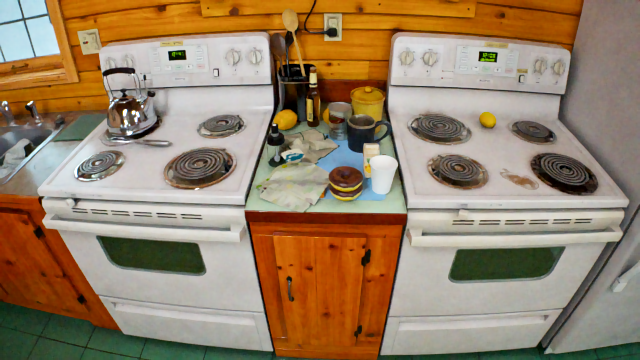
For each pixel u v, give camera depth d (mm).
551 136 1358
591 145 1250
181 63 1418
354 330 1374
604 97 1157
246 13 1385
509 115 1455
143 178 1144
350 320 1334
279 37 1416
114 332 1638
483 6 1330
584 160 1191
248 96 1498
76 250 1248
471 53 1341
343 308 1289
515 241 1026
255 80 1440
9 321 1614
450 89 1443
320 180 1114
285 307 1304
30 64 1642
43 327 1613
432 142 1288
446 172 1119
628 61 1010
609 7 1074
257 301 1335
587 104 1268
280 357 1573
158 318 1478
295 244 1106
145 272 1283
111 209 1098
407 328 1415
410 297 1277
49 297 1510
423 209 1060
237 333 1493
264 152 1269
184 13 1408
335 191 1032
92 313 1580
